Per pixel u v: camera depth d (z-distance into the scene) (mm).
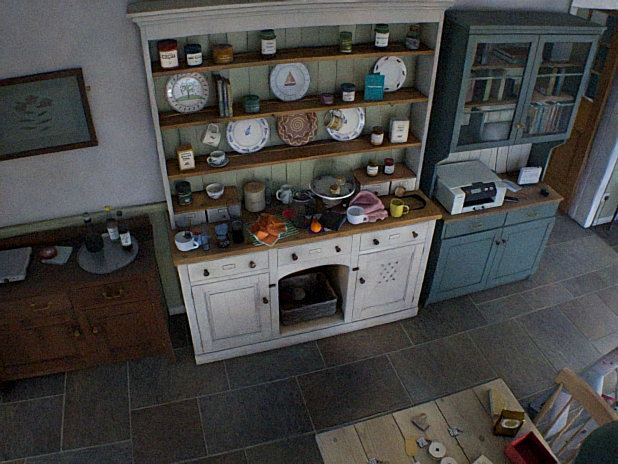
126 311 2710
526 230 3330
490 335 3272
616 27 3507
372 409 2809
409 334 3293
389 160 3002
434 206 2964
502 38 2504
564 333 3265
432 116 2964
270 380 2979
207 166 2637
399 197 3041
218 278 2707
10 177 2509
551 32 2557
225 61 2297
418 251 3058
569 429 2147
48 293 2476
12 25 2090
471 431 1872
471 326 3345
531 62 2649
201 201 2778
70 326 2645
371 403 2843
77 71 2290
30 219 2689
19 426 2612
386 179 2999
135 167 2713
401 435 1869
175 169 2610
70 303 2553
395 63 2748
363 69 2723
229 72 2513
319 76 2673
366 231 2793
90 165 2621
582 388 1842
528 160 3521
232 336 3024
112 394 2846
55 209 2704
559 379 1939
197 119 2447
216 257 2586
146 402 2813
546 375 2973
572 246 4087
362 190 2992
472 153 3325
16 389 2823
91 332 2717
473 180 3095
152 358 3091
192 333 2899
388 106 2912
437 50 2569
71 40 2218
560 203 4523
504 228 3230
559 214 4496
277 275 2823
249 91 2614
